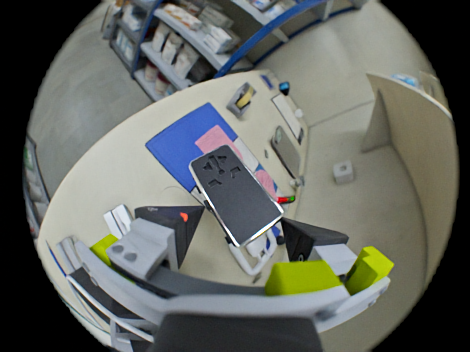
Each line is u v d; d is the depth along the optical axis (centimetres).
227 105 38.0
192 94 31.9
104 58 57.7
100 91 63.4
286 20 30.5
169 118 26.3
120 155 18.0
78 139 49.8
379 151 37.1
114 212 13.4
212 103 36.1
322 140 76.4
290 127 70.5
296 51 65.5
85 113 53.7
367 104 61.6
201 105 33.2
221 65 58.3
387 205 23.8
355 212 32.5
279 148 51.6
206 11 42.3
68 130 40.3
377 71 40.8
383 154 34.6
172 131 26.0
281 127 58.5
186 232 7.3
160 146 23.6
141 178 20.2
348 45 42.0
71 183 9.8
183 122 28.2
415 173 15.5
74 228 8.4
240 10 52.2
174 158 25.2
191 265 21.9
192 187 26.5
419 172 12.9
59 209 6.5
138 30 51.6
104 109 68.7
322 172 57.7
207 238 26.0
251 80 56.7
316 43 54.1
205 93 35.2
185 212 7.6
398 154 27.5
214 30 46.0
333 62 58.1
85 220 10.8
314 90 80.4
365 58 40.7
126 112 84.9
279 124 62.1
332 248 5.2
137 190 19.2
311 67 69.3
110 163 16.4
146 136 22.2
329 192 46.9
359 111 64.8
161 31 51.3
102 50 51.1
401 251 11.8
